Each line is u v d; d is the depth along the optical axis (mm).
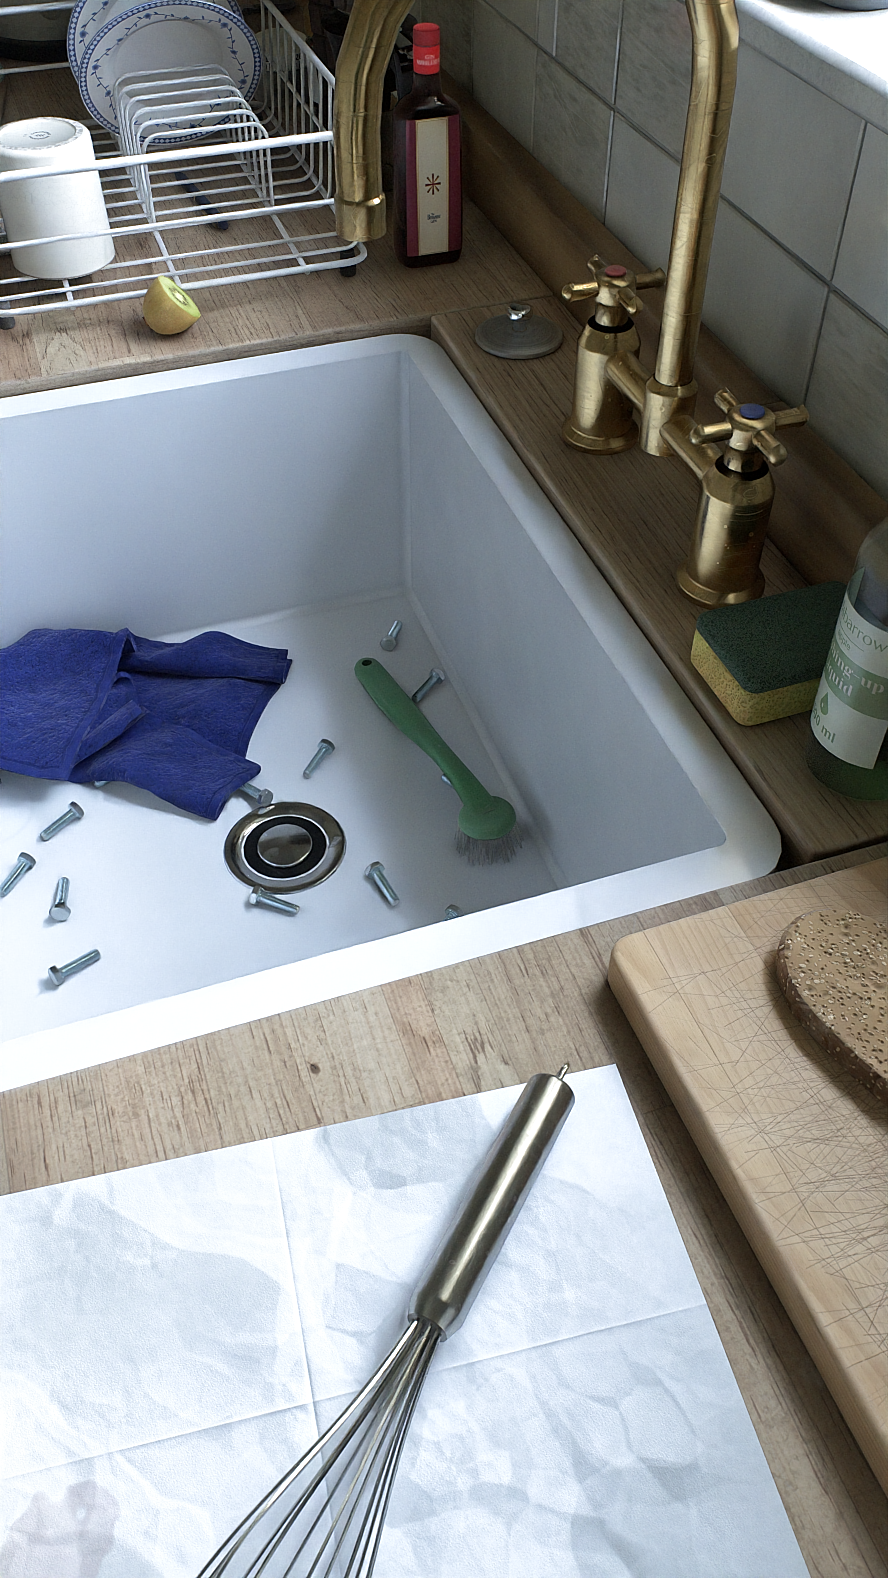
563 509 839
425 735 985
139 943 887
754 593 758
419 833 957
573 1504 429
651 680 730
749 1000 542
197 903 911
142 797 983
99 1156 517
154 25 1083
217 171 1219
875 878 588
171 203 1168
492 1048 551
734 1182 488
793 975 534
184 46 1113
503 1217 474
